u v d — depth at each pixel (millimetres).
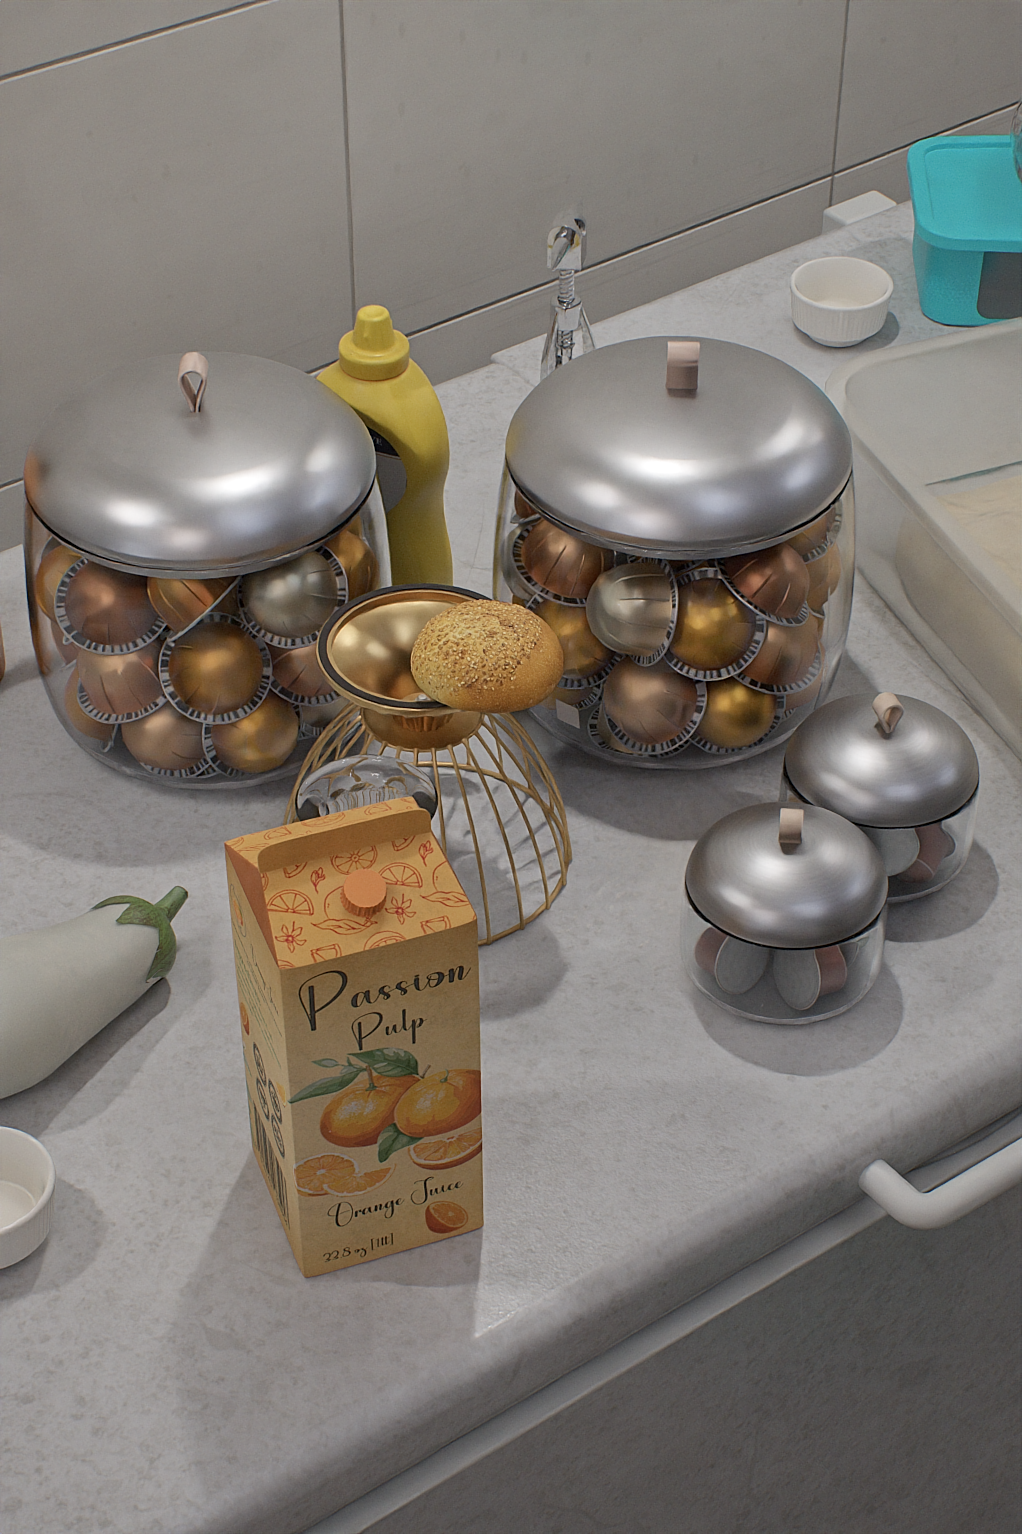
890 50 2225
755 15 2118
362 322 1621
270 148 1914
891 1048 1446
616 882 1542
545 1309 1320
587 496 1503
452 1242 1348
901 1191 1396
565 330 1830
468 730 1483
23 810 1587
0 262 1833
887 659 1693
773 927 1411
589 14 2020
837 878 1421
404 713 1426
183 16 1818
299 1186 1290
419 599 1503
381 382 1631
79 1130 1403
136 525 1481
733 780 1607
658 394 1535
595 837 1570
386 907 1223
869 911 1425
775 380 1557
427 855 1238
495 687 1405
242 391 1541
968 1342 1583
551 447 1525
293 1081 1247
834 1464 1563
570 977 1485
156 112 1844
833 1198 1406
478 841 1567
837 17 2171
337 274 2007
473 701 1408
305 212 1960
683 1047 1447
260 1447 1260
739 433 1515
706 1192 1372
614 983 1482
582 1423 1375
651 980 1484
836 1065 1437
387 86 1945
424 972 1233
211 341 1970
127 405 1531
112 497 1487
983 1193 1402
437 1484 1324
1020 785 1604
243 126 1891
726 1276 1408
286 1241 1349
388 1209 1321
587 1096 1421
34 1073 1387
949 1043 1449
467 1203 1338
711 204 2196
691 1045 1448
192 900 1531
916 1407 1587
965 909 1526
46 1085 1427
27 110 1786
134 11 1795
